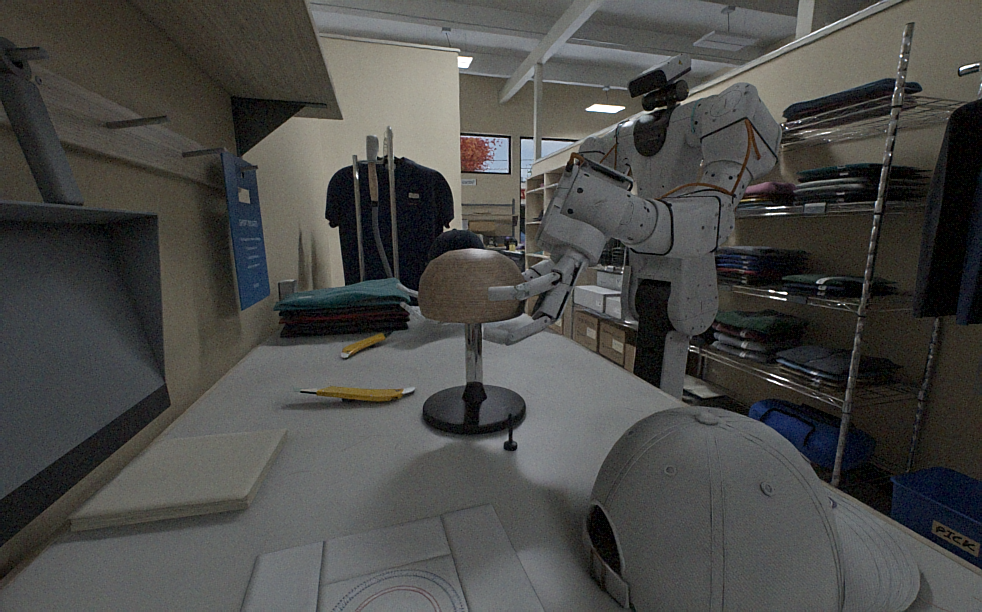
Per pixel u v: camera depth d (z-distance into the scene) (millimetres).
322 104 1076
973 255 1151
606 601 307
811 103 1708
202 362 783
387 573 331
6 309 331
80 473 365
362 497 429
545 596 311
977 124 1192
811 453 1820
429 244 2033
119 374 439
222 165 804
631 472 320
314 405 657
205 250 826
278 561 344
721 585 265
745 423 330
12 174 398
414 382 756
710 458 295
